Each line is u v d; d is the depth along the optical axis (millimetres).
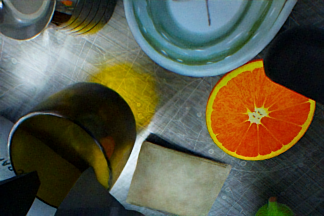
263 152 191
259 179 213
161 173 226
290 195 212
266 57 99
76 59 197
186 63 159
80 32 167
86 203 84
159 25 155
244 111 177
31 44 199
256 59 157
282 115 169
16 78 224
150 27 155
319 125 169
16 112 250
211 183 225
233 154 201
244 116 179
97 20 161
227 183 227
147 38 155
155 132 219
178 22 152
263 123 177
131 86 199
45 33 189
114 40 179
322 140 175
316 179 195
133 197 255
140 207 281
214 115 186
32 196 154
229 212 247
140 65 186
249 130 184
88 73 202
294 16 138
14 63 214
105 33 177
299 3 134
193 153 220
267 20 130
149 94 199
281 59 92
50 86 220
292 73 94
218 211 250
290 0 119
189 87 185
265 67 101
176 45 159
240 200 234
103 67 195
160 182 231
